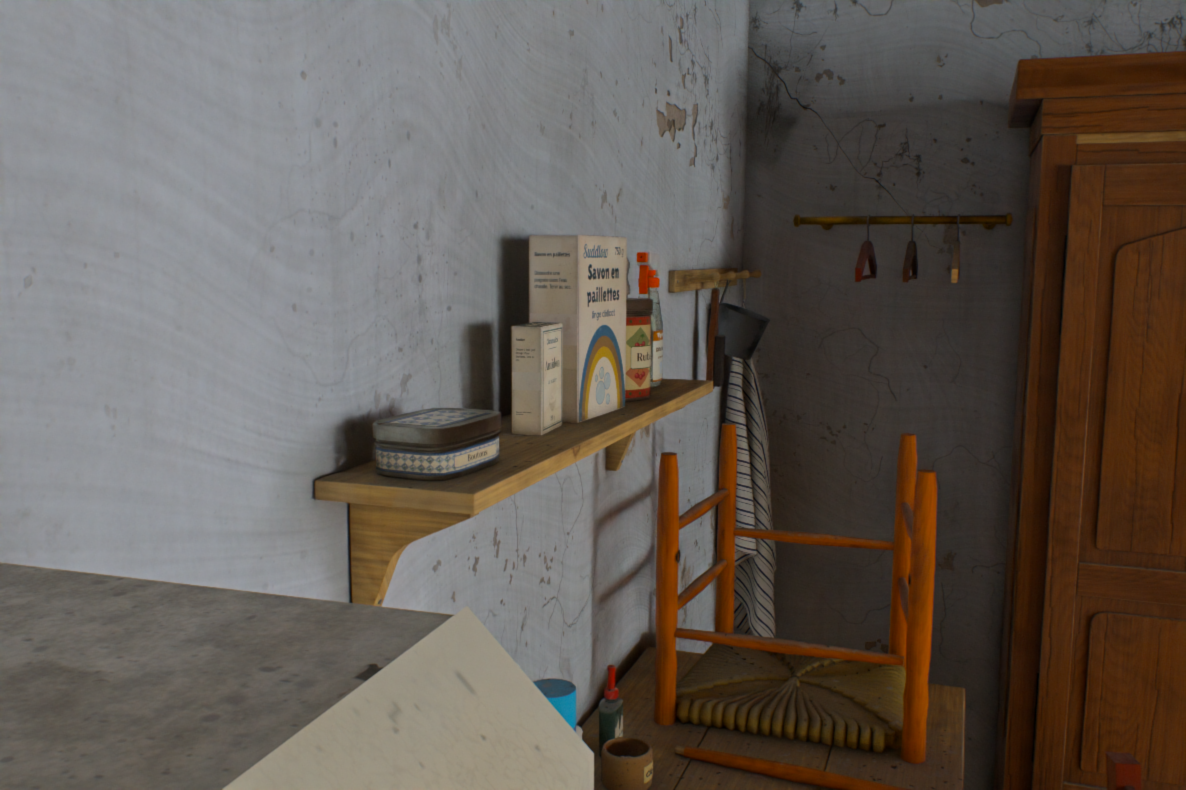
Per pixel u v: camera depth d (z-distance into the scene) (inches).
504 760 13.77
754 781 62.41
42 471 28.32
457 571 52.47
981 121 104.28
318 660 13.97
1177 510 83.77
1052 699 88.58
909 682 64.44
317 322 40.13
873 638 114.12
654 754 65.73
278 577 38.62
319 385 40.49
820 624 115.87
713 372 94.24
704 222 96.79
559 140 62.35
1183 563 84.35
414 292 47.00
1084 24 100.33
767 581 106.37
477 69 51.86
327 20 39.65
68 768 11.00
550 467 44.83
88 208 29.32
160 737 11.72
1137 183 81.78
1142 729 86.64
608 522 74.34
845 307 110.72
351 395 42.64
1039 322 86.15
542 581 63.32
